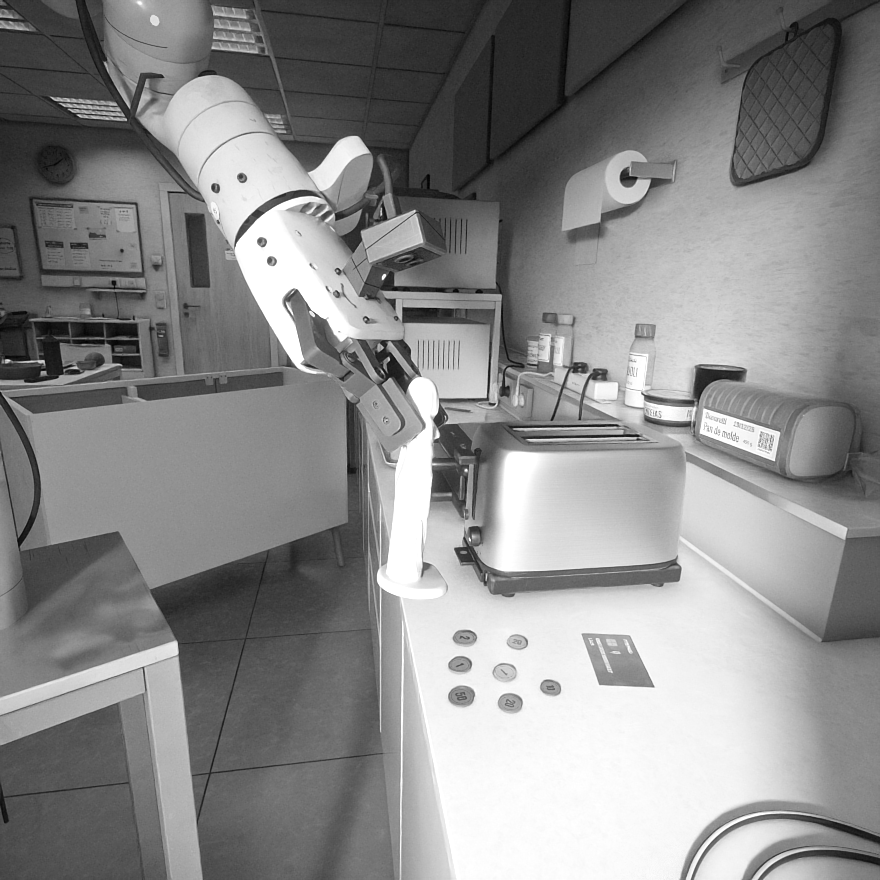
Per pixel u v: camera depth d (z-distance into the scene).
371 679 1.865
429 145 4.253
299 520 2.382
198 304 5.483
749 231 0.966
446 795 0.427
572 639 0.624
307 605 2.286
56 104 4.402
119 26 0.381
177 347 5.540
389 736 1.204
